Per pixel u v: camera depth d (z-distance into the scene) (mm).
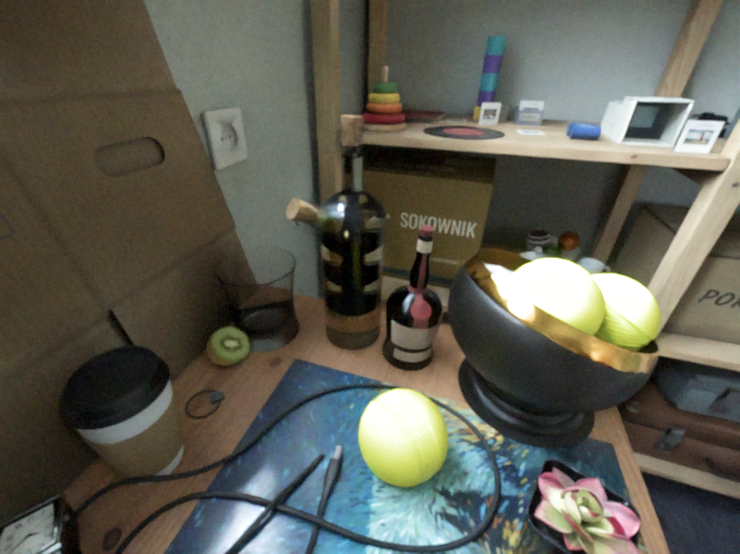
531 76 933
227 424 326
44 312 264
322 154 774
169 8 395
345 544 243
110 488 258
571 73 903
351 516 258
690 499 964
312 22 649
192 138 407
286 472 286
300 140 739
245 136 563
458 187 793
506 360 254
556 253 1017
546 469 247
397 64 1022
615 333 265
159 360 255
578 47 873
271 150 641
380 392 356
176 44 412
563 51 886
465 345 289
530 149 639
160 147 370
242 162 567
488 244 1173
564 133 752
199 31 440
